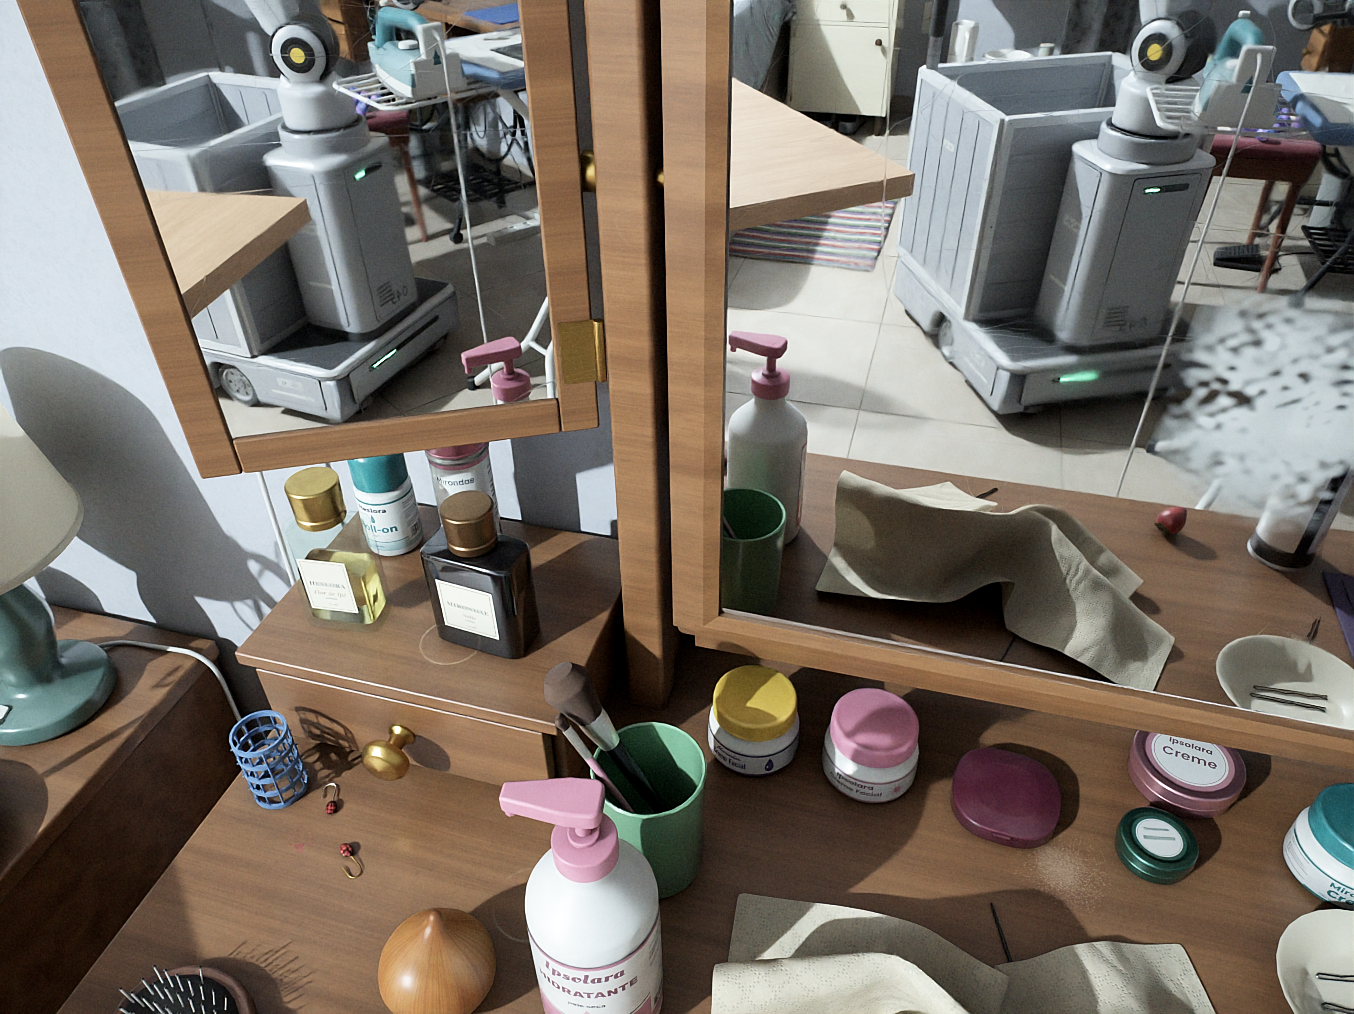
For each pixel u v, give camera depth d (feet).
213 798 3.530
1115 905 2.037
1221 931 1.988
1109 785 2.271
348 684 2.180
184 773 3.357
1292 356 1.543
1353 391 1.549
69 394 2.865
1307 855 2.025
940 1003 1.667
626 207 1.678
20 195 2.460
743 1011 1.682
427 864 2.146
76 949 3.004
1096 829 2.180
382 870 2.137
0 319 2.756
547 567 2.448
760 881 2.097
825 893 2.072
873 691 2.284
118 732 3.042
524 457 2.507
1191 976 1.914
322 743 2.416
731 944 1.982
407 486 2.412
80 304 2.630
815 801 2.253
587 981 1.624
